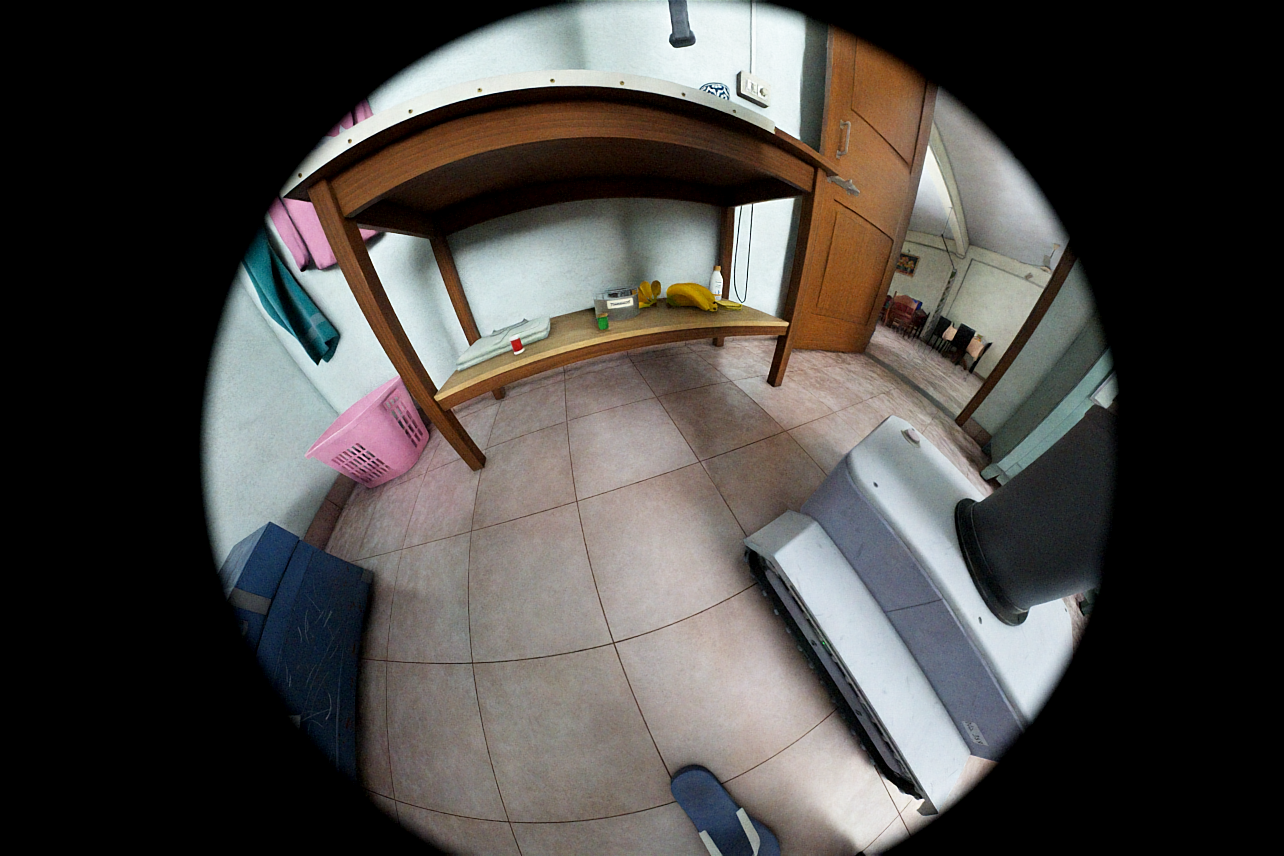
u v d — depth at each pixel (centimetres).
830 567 22.5
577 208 45.2
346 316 24.7
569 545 39.5
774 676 21.5
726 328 53.7
